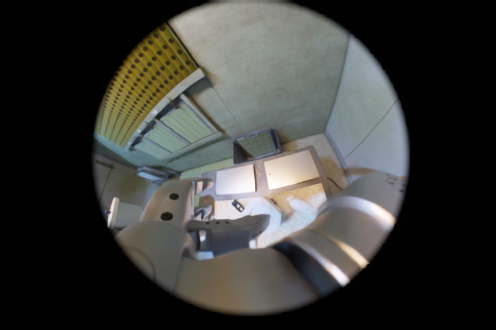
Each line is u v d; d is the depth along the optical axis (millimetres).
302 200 307
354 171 760
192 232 61
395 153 314
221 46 417
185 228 54
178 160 1534
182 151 1225
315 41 382
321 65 517
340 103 726
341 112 759
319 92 724
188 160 1572
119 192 1196
